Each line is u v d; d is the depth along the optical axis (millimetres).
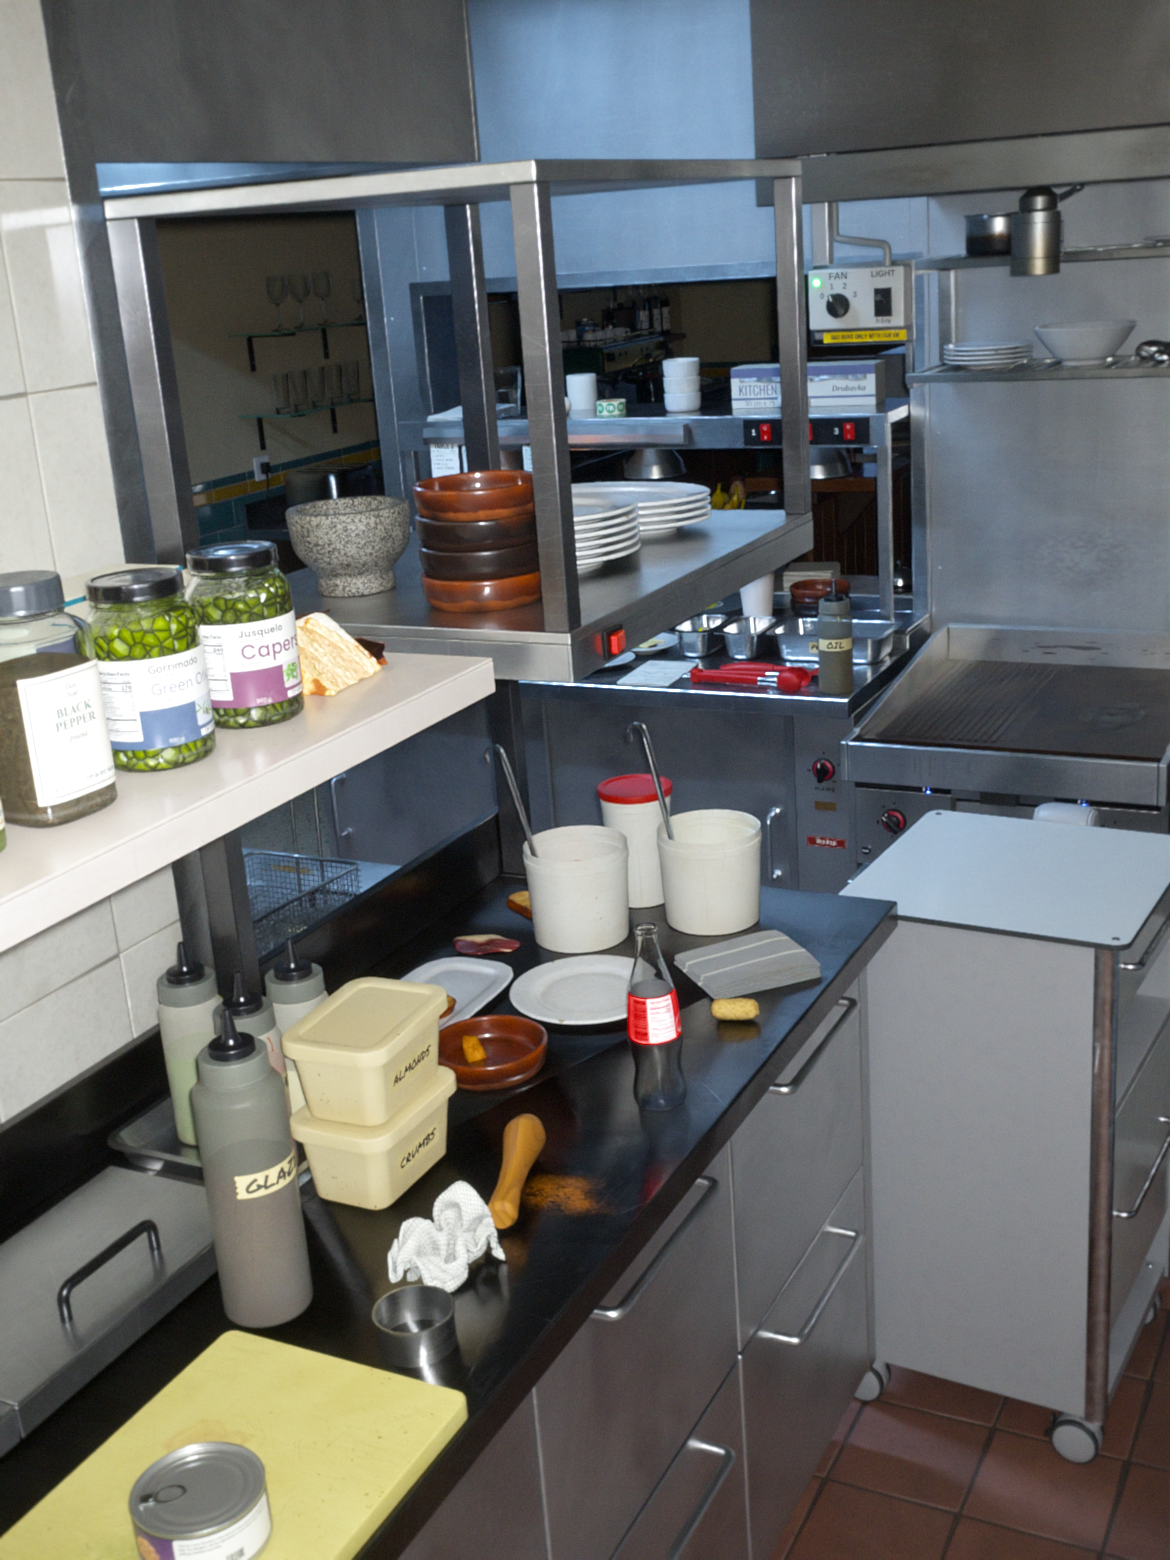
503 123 4026
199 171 2728
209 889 1992
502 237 4115
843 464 3862
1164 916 2631
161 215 1745
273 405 6324
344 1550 1270
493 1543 1570
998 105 2598
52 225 1738
